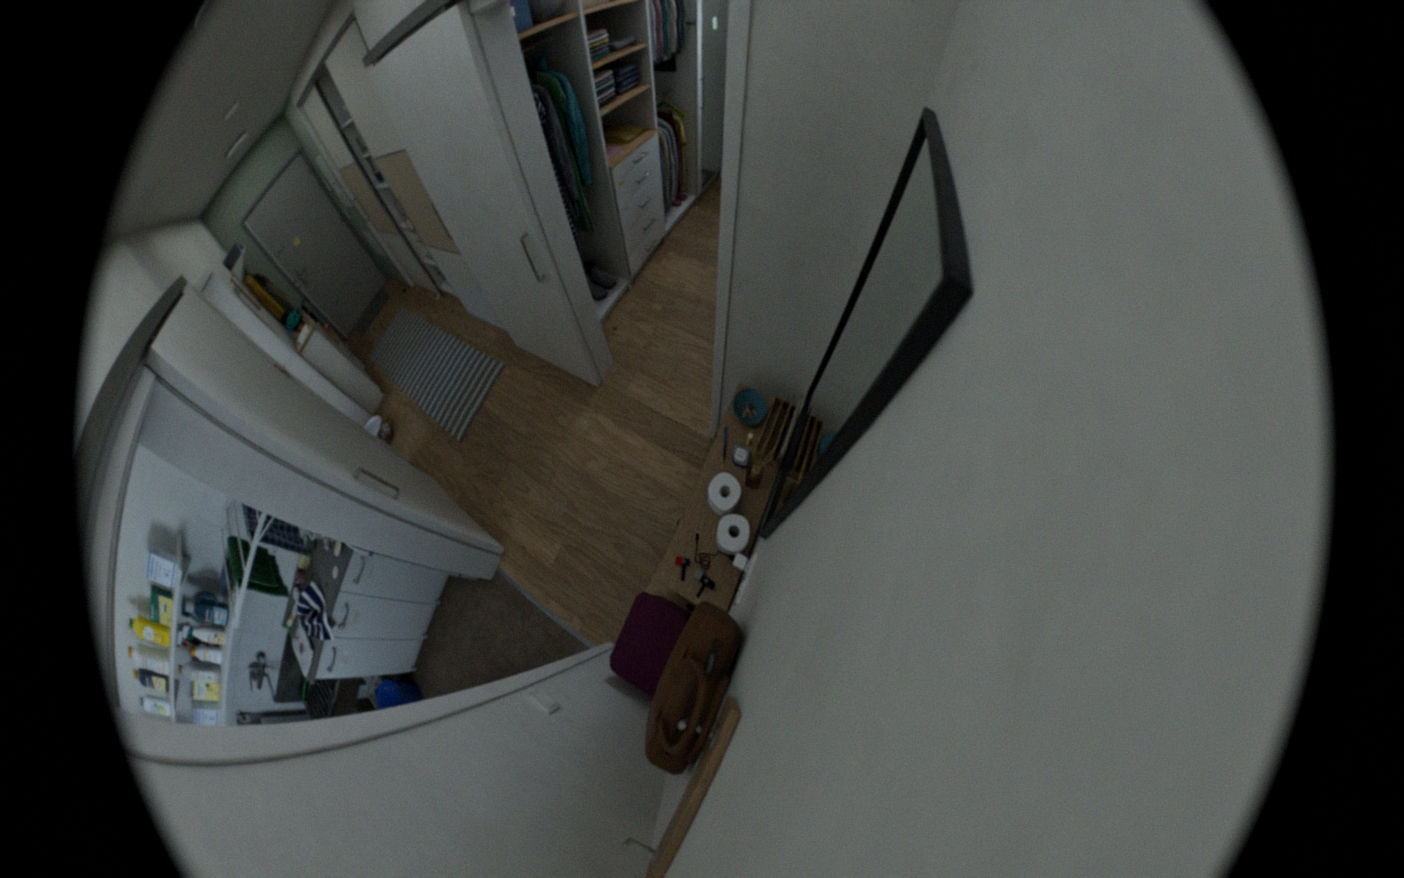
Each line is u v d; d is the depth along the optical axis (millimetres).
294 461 528
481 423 2198
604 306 2425
